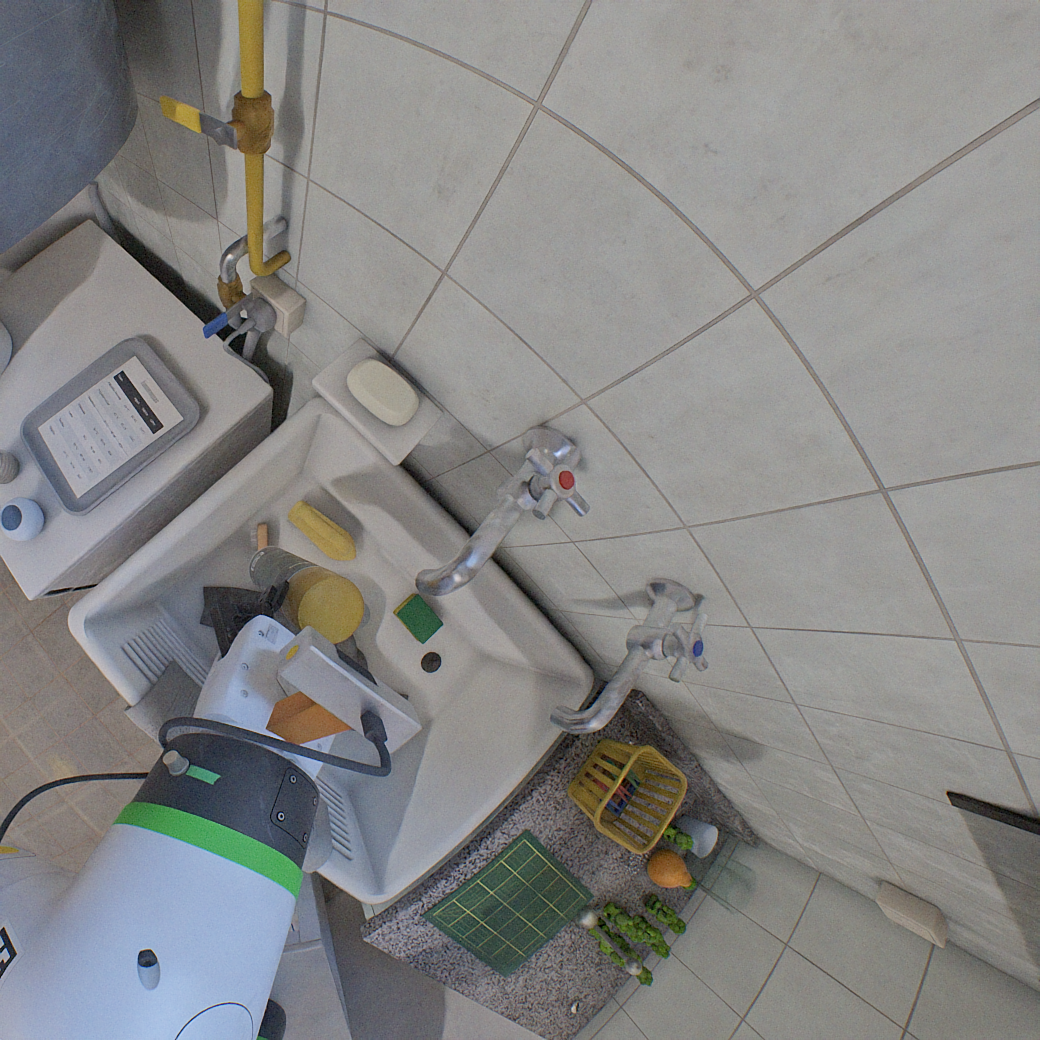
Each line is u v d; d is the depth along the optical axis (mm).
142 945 64
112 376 636
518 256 214
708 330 129
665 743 318
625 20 74
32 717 1117
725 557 172
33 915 75
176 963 59
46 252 750
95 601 491
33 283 721
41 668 1188
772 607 138
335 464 674
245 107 223
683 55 66
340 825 445
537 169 163
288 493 812
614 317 180
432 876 335
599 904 241
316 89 233
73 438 600
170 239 674
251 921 81
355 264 356
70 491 572
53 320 686
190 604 738
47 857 884
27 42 150
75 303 697
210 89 308
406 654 688
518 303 239
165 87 349
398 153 229
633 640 236
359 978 458
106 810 990
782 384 100
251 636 255
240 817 126
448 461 462
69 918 72
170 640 644
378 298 365
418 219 260
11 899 85
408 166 231
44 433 604
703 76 65
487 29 123
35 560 538
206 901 85
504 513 273
